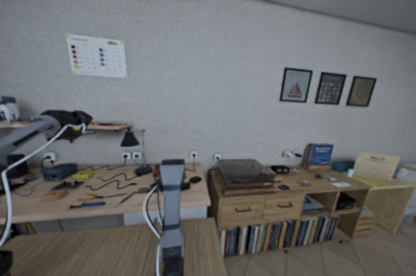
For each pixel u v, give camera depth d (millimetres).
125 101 1159
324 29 1319
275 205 1090
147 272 462
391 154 1923
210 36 1157
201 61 1191
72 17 970
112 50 1057
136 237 585
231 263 1200
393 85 1635
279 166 1443
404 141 1907
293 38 1286
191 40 1138
